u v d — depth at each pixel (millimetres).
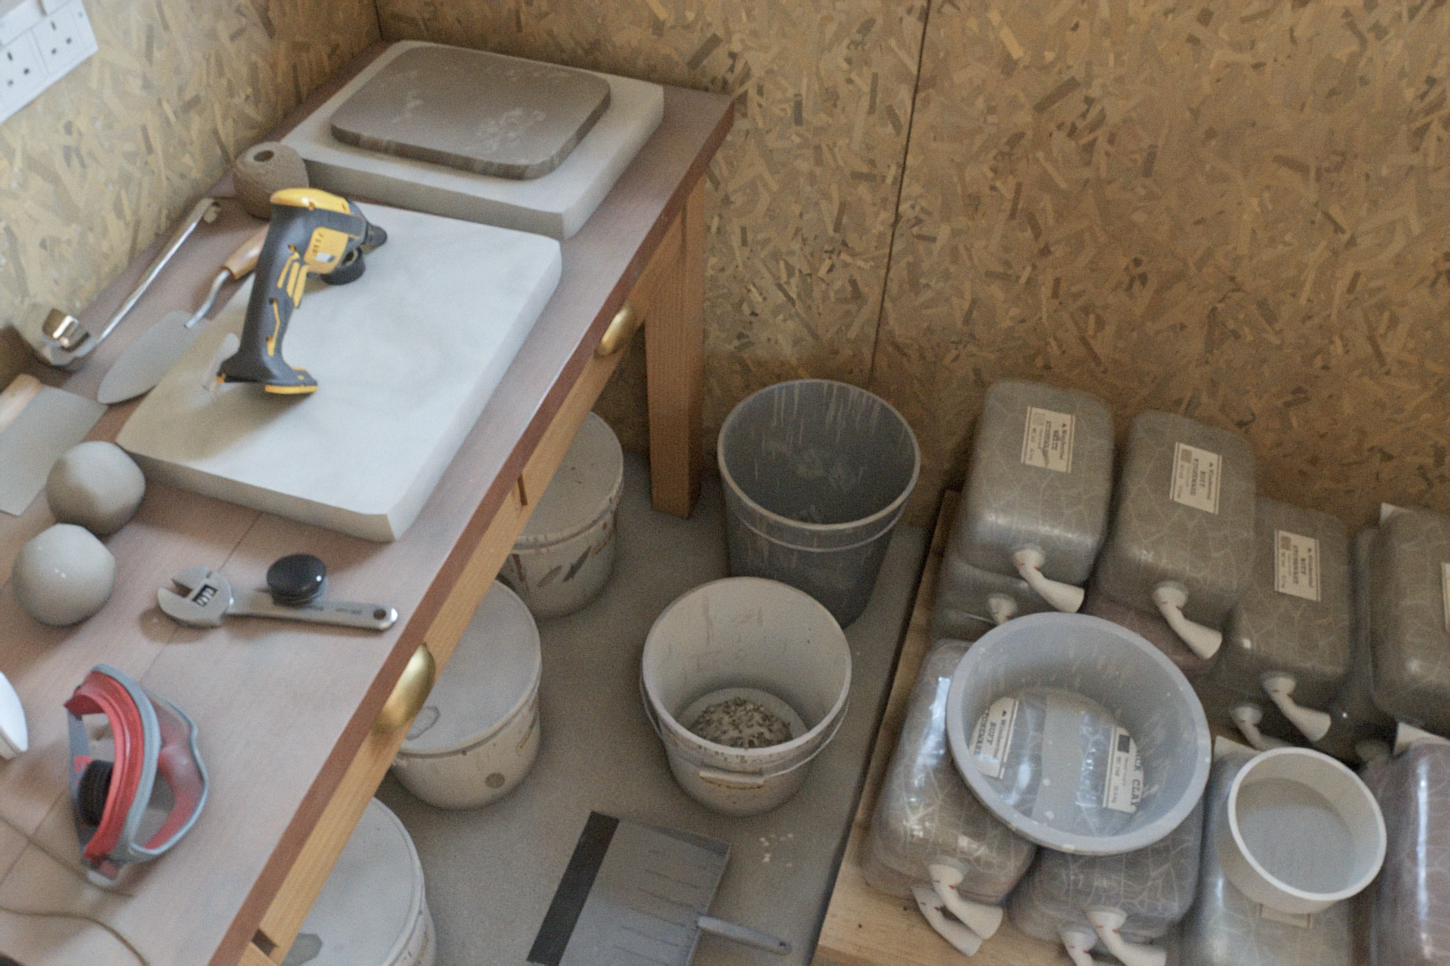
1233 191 1303
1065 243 1446
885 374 1731
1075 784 1258
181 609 883
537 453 1182
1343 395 1459
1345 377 1437
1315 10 1108
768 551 1642
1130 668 1274
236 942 742
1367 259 1300
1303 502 1624
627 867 1563
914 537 1961
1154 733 1255
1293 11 1118
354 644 882
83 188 1106
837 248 1582
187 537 951
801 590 1694
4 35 909
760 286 1684
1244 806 1228
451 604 1062
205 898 741
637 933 1500
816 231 1573
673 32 1408
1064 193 1391
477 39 1513
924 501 1918
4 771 798
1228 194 1309
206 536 952
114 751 813
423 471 959
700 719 1702
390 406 1001
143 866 754
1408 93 1133
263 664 868
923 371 1700
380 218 1188
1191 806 1126
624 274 1195
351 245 1048
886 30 1310
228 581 921
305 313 1085
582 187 1224
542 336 1121
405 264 1135
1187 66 1210
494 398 1063
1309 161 1237
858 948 1352
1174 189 1331
